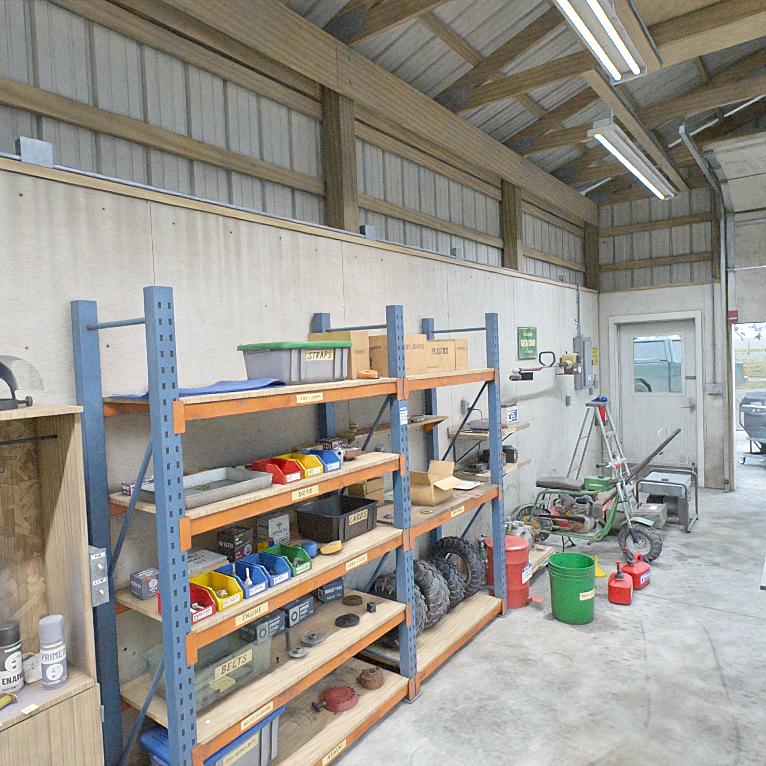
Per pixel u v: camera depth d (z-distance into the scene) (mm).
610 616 3677
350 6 3335
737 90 4357
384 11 3193
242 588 2086
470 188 5044
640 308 7132
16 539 1837
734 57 5449
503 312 5121
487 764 2407
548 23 3920
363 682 2791
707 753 2419
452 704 2826
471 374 3428
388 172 4049
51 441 1816
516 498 5311
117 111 2457
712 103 4460
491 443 3715
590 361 6761
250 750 2194
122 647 2258
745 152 5062
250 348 2470
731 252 6429
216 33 2830
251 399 2071
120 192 2256
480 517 4726
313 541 2703
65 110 2248
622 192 7289
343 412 3345
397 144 4077
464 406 4468
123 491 2177
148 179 2584
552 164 6549
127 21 2458
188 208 2517
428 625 3310
